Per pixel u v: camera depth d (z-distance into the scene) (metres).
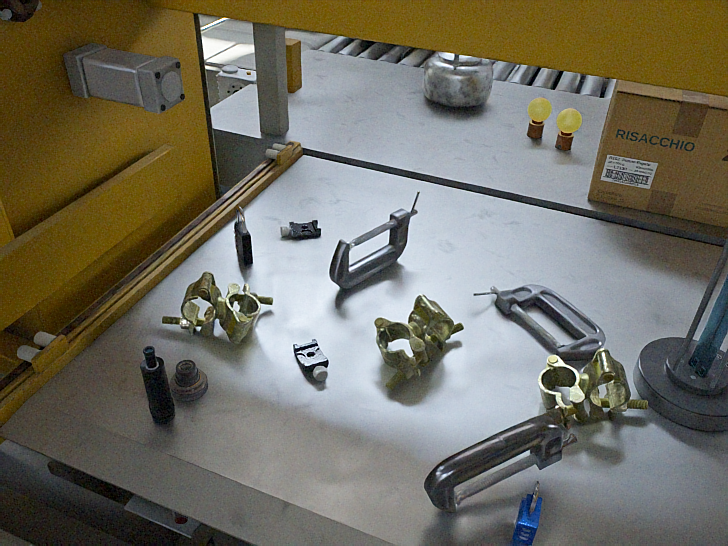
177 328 1.035
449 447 0.861
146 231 1.258
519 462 0.792
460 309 1.096
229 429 0.874
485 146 1.615
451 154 1.571
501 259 1.220
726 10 0.783
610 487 0.818
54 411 0.890
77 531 0.936
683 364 0.939
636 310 1.109
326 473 0.822
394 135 1.650
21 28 0.886
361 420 0.894
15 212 0.955
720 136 1.239
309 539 0.753
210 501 0.789
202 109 1.329
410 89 1.924
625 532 0.768
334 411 0.905
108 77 0.950
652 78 0.856
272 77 1.536
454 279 1.165
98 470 0.823
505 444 0.726
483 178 1.474
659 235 1.307
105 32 1.030
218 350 0.997
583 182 1.475
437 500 0.754
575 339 1.044
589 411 0.905
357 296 1.116
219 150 1.697
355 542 0.749
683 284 1.174
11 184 0.936
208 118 1.406
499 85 1.978
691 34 0.811
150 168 1.137
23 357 0.917
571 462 0.847
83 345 0.986
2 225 0.960
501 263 1.210
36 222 0.997
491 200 1.401
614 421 0.906
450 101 1.778
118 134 1.117
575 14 0.850
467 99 1.772
